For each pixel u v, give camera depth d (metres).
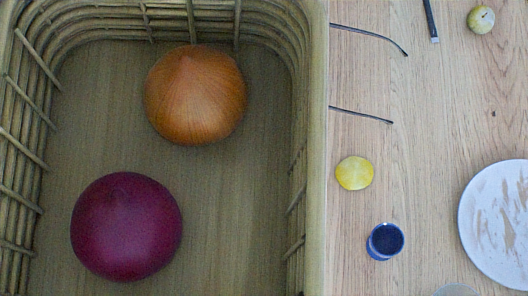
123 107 0.550
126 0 0.513
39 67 0.529
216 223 0.523
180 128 0.495
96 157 0.539
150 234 0.466
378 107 1.171
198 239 0.520
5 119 0.471
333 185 1.133
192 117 0.490
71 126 0.546
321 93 0.450
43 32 0.521
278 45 0.547
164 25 0.541
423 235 1.109
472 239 1.092
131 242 0.461
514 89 1.179
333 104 1.173
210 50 0.509
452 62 1.194
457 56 1.197
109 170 0.535
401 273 1.092
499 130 1.158
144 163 0.537
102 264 0.466
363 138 1.155
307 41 0.486
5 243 0.467
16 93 0.491
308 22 0.477
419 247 1.103
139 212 0.463
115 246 0.460
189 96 0.487
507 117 1.165
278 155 0.538
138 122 0.546
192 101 0.488
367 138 1.155
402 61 1.195
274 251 0.517
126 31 0.555
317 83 0.452
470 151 1.148
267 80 0.556
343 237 1.109
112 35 0.558
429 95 1.177
